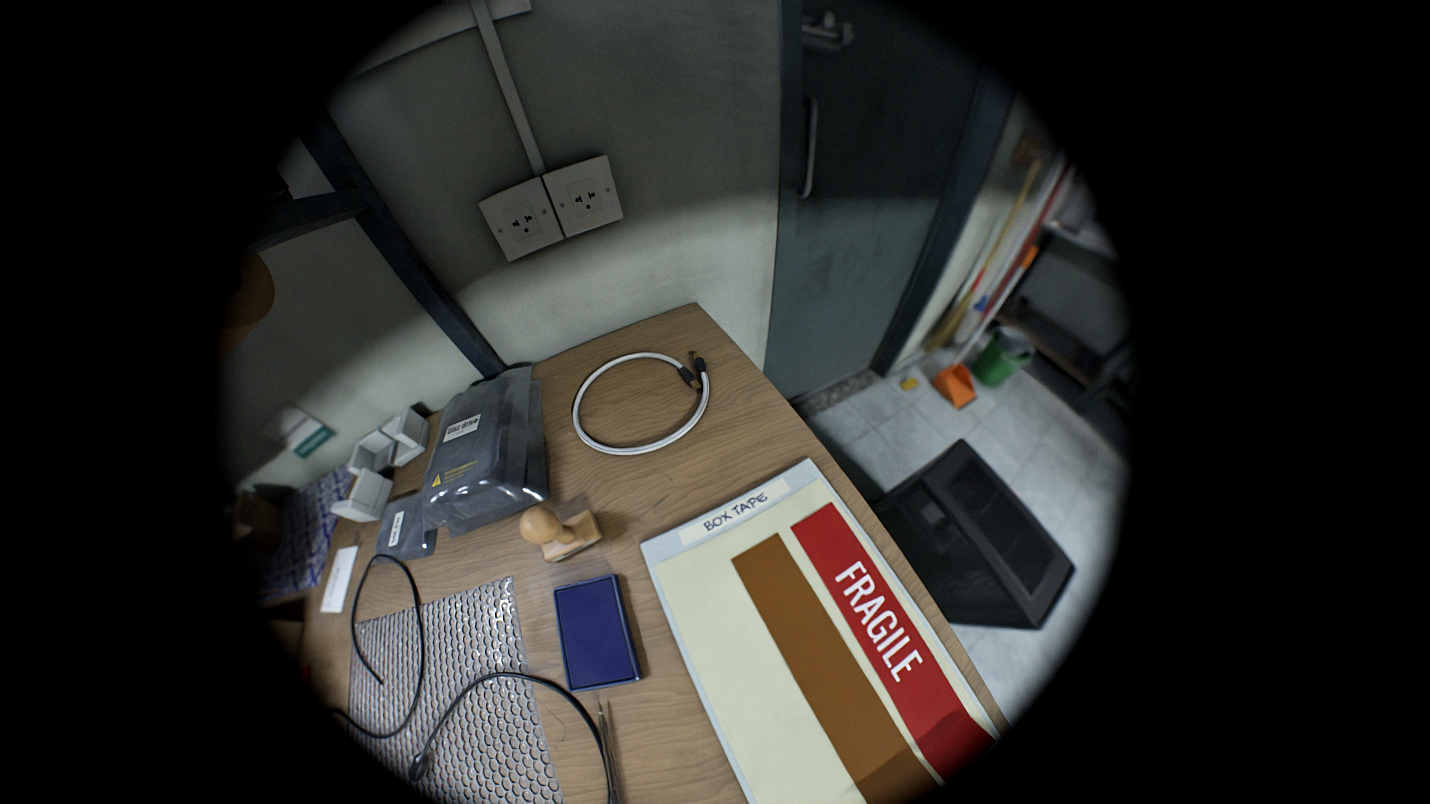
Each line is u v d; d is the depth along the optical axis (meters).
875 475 0.906
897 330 1.000
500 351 0.399
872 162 0.443
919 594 0.147
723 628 0.165
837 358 1.044
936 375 1.132
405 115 0.140
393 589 0.205
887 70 0.281
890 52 0.252
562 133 0.224
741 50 0.196
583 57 0.169
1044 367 0.976
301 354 0.226
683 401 0.320
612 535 0.231
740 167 0.320
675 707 0.135
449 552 0.234
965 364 1.133
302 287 0.183
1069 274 0.800
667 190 0.318
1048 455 0.701
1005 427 0.854
